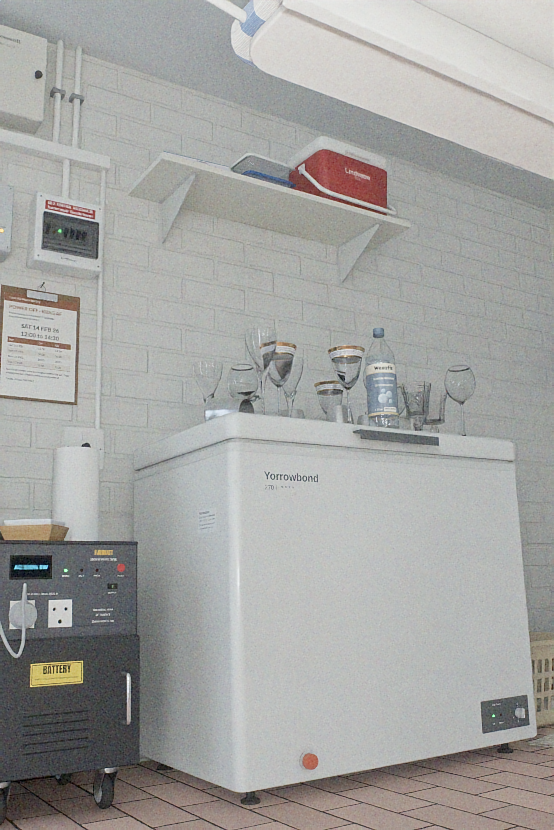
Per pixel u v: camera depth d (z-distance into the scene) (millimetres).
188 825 1590
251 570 1792
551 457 3407
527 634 2221
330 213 2711
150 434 2426
